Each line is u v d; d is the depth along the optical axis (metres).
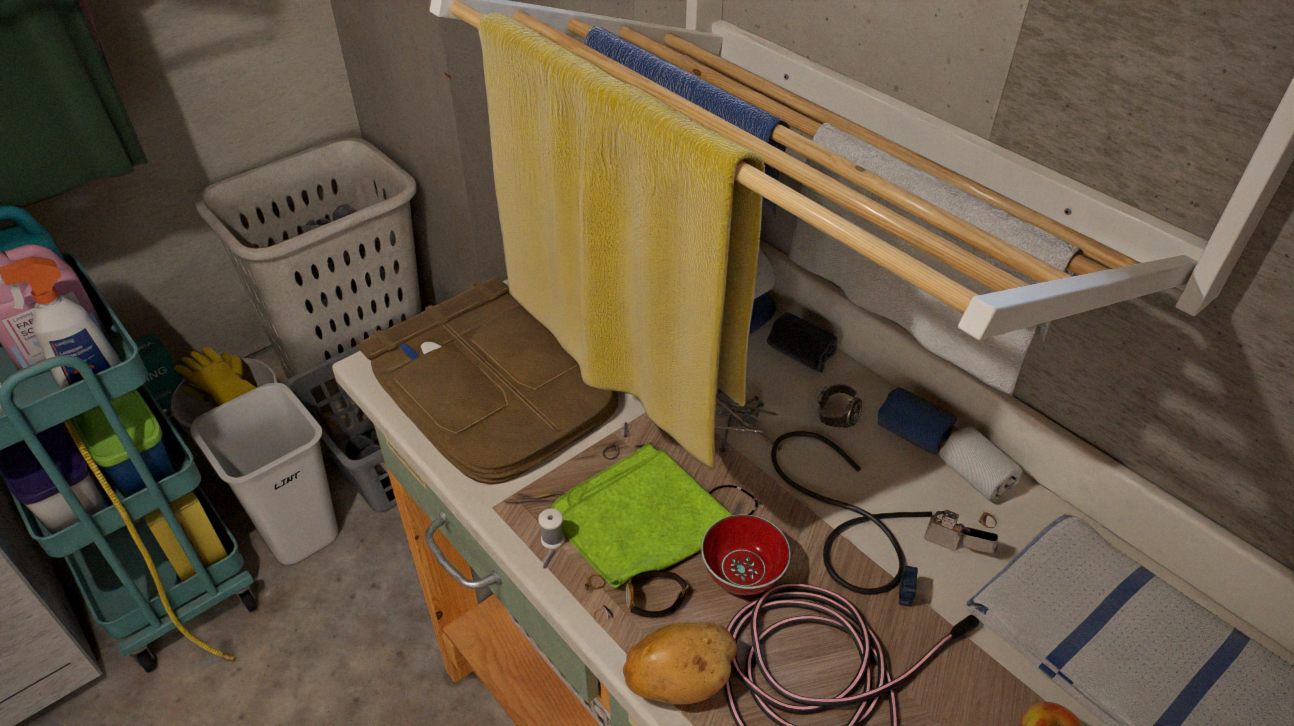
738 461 1.198
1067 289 0.668
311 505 2.070
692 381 0.900
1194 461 1.011
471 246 2.283
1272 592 0.985
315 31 2.283
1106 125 0.916
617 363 1.011
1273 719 0.928
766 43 1.203
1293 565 0.976
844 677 0.982
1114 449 1.085
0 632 1.706
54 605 1.826
